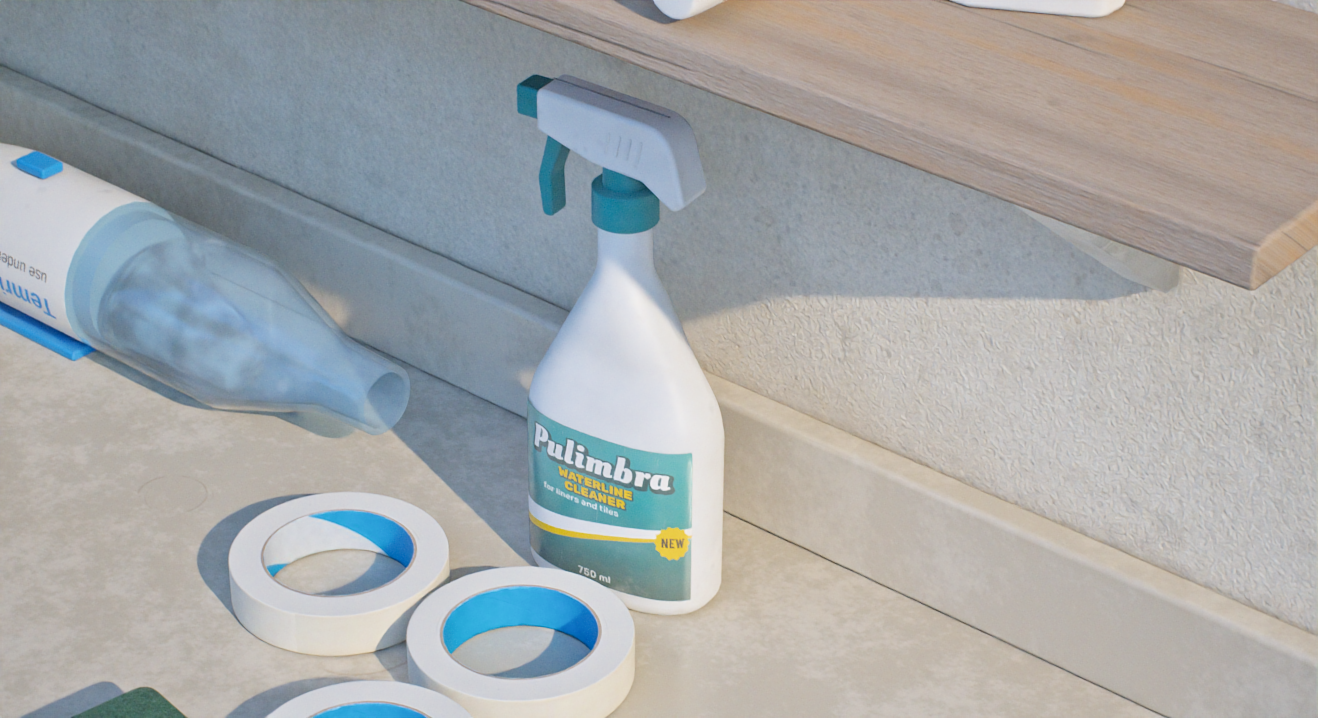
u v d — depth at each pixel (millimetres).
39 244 1693
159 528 1575
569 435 1478
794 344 1537
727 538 1571
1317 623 1383
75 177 1726
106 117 1838
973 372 1463
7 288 1720
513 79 1598
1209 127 1156
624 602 1509
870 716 1440
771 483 1557
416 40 1637
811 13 1246
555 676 1424
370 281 1711
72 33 1846
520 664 1474
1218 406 1371
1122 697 1455
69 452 1639
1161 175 1121
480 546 1563
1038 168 1127
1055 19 1243
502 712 1411
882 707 1446
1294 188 1112
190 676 1464
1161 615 1415
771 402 1555
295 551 1546
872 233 1470
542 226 1629
